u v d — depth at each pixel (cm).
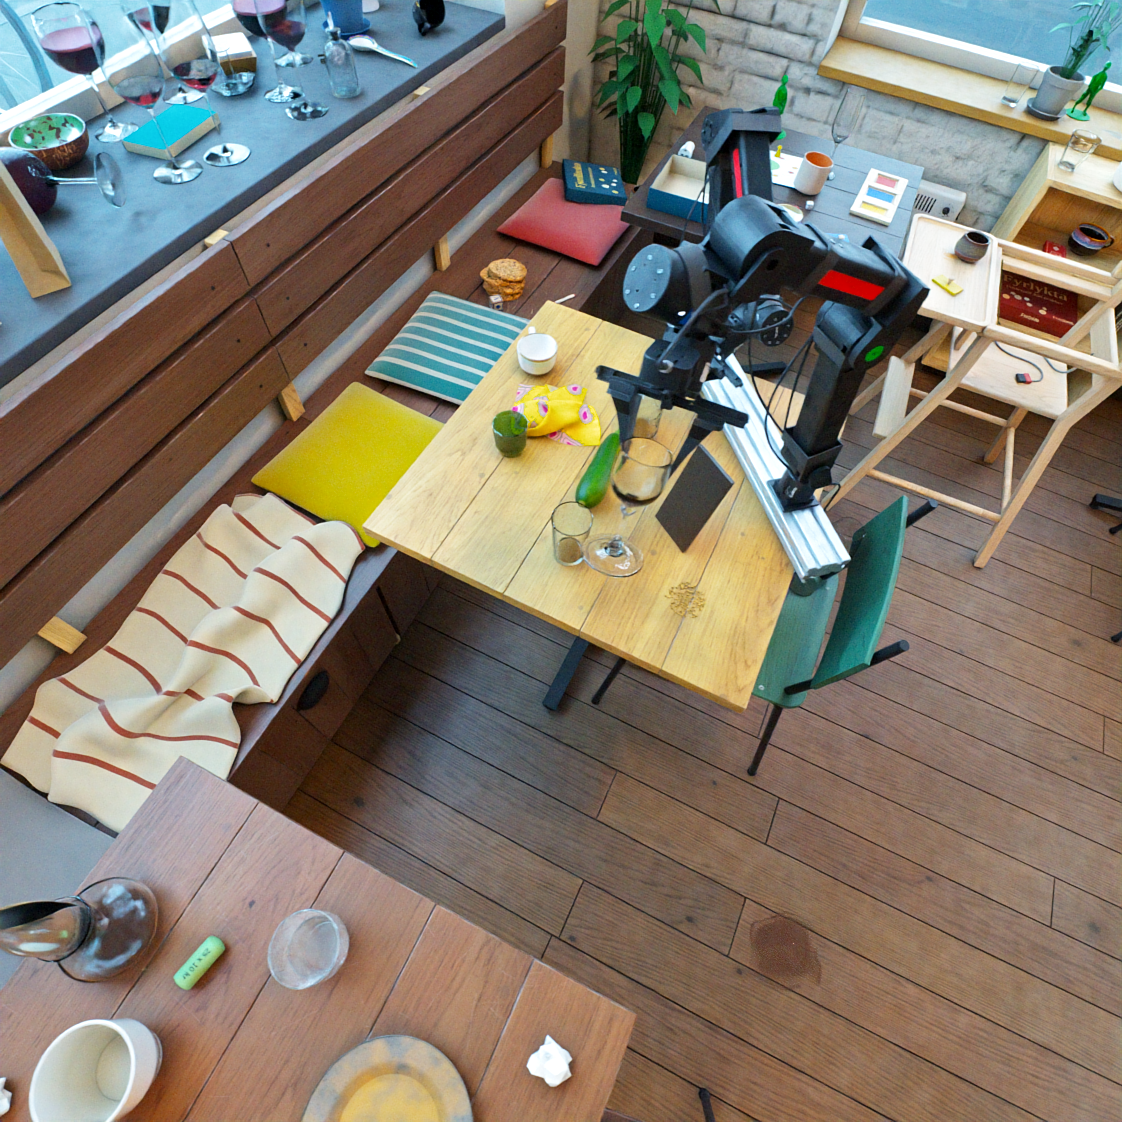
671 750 163.7
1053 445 161.6
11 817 103.9
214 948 72.1
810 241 56.9
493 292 186.6
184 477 130.3
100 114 134.7
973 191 213.3
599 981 136.5
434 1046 70.4
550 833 151.9
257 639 127.5
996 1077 130.2
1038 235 205.1
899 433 176.9
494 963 74.9
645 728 166.3
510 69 176.3
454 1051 70.3
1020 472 220.2
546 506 110.2
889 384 193.5
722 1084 128.0
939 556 199.7
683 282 56.5
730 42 211.6
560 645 177.4
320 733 147.4
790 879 149.0
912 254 158.6
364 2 167.3
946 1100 127.9
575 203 206.9
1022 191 198.5
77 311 101.7
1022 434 230.1
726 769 161.8
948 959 141.6
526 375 126.6
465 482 112.0
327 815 151.3
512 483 112.4
